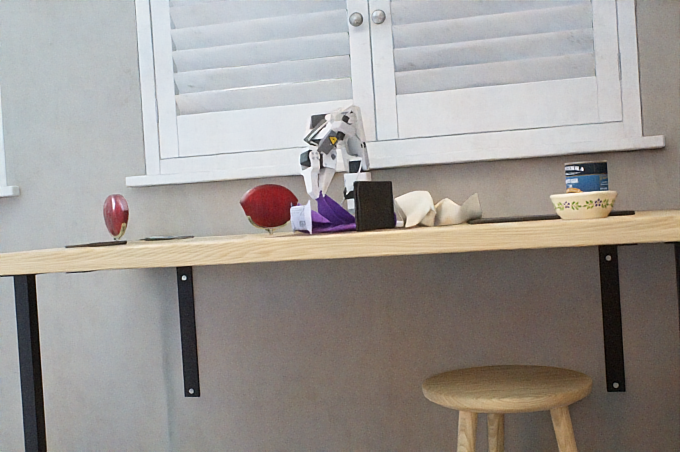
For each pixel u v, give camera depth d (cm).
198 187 219.8
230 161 217.7
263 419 217.3
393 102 208.1
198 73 218.9
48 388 231.3
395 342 209.0
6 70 231.8
